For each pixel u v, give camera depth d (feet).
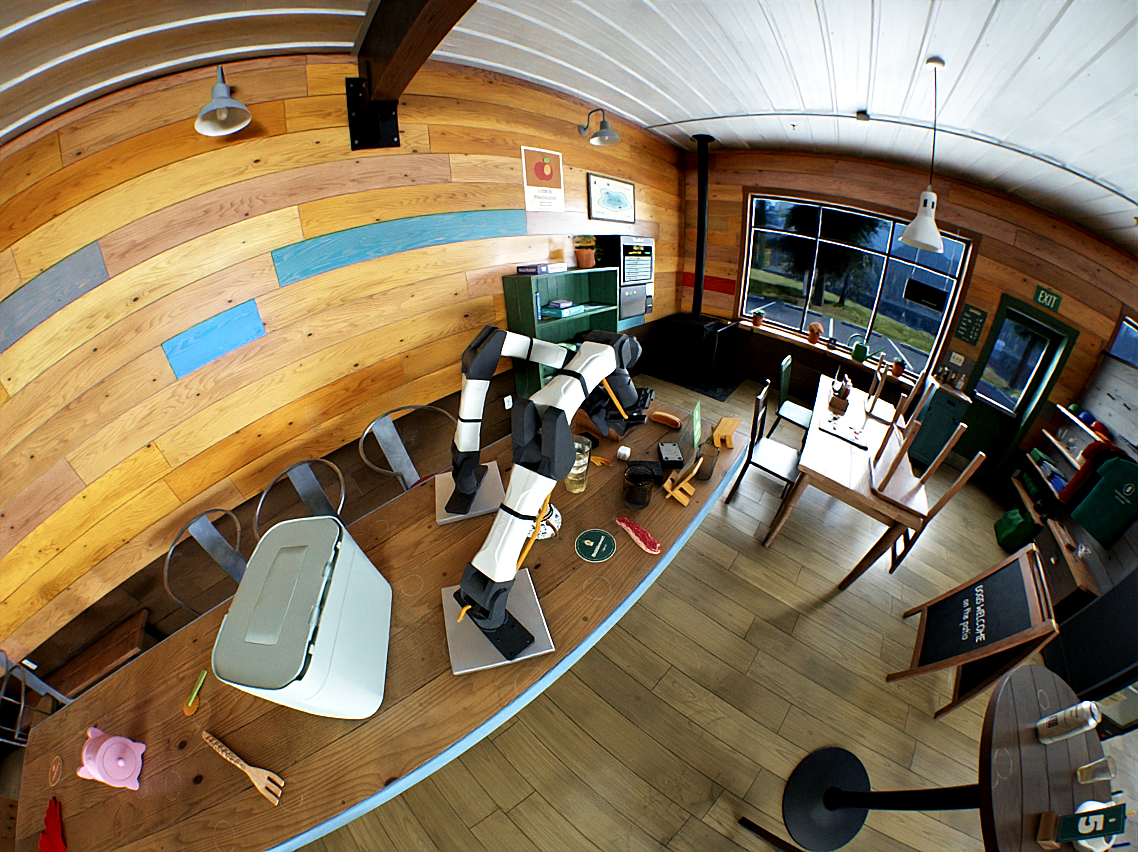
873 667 2.970
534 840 1.996
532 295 6.432
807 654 3.651
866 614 3.826
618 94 4.906
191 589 3.550
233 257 2.762
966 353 4.681
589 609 1.927
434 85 3.244
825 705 2.822
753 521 6.359
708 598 5.026
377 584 1.826
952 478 5.992
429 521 2.639
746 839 1.573
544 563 2.260
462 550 2.379
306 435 5.090
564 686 4.005
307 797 0.710
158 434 2.662
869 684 2.768
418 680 1.495
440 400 7.221
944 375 5.528
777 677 3.499
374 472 6.625
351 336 5.056
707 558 5.759
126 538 2.275
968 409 5.352
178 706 0.782
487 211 5.715
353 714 1.137
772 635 4.140
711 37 2.149
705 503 2.622
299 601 1.153
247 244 2.841
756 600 4.784
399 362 6.064
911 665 2.377
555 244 7.422
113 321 1.494
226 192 2.124
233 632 0.916
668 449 3.139
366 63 1.971
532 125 5.050
